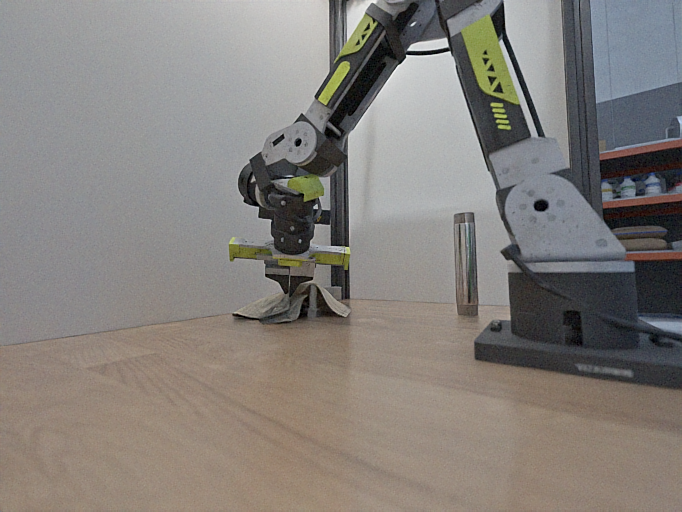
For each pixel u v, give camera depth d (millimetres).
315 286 506
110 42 423
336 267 849
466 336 348
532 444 132
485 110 291
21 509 99
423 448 129
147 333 385
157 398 184
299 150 385
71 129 383
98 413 166
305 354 278
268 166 412
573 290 241
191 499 102
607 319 231
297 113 758
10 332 332
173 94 494
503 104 284
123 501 102
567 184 257
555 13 623
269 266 466
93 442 137
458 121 717
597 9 2774
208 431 145
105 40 418
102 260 403
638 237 2165
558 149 265
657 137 2508
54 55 373
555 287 248
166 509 98
